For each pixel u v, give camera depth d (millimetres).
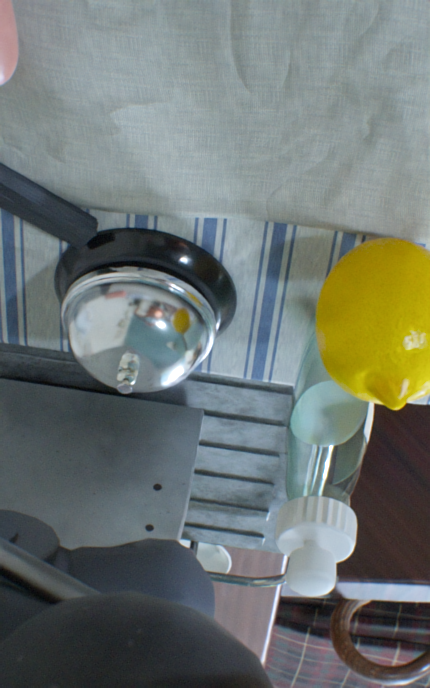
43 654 78
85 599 83
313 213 650
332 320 622
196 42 586
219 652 80
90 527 730
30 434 762
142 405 779
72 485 745
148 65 598
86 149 638
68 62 600
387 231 652
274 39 579
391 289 612
